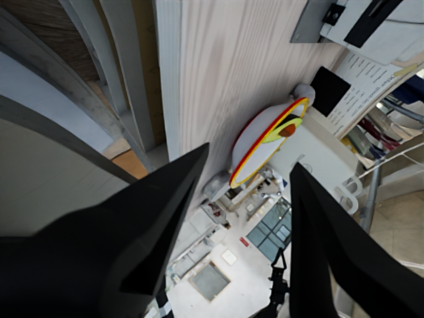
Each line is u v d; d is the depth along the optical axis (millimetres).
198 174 81
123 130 981
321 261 65
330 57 354
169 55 102
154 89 405
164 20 85
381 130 647
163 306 448
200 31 91
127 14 238
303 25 159
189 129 164
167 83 123
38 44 471
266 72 190
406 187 3187
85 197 205
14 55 432
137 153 916
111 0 217
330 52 324
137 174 1629
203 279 2986
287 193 4574
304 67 271
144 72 347
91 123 671
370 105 438
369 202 3225
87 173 182
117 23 237
